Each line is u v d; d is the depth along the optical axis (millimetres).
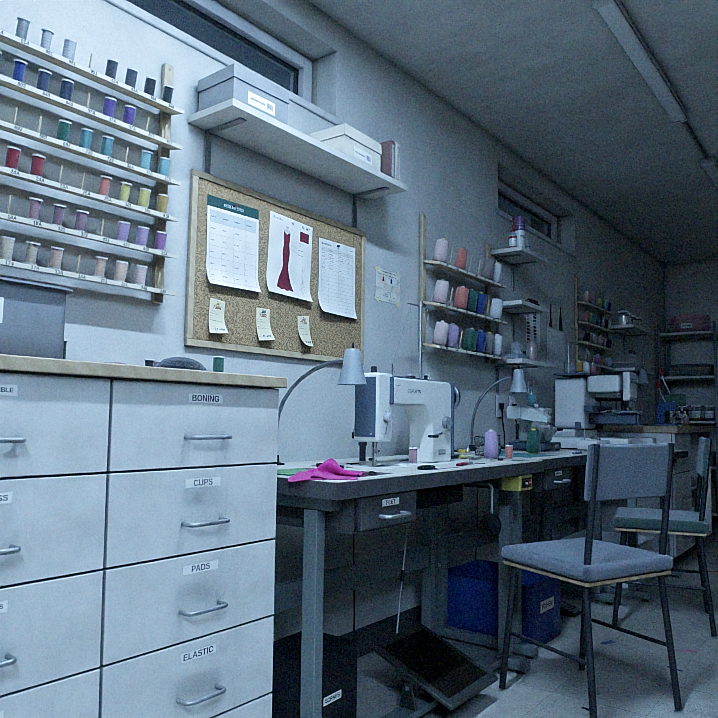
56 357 1261
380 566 2420
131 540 1287
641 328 5135
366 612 2649
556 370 4314
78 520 1203
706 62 2878
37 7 1672
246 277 2191
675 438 4150
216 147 2128
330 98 2641
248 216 2209
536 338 4074
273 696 1805
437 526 2867
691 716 2071
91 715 1205
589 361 4646
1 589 1091
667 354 6571
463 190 3416
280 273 2320
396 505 1754
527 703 2171
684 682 2348
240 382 1505
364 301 2689
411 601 2903
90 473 1247
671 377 6184
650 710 2117
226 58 2161
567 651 2670
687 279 6546
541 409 3347
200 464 1427
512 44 2782
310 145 2200
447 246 3038
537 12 2555
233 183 2158
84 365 1209
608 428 4364
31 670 1123
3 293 1187
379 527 1719
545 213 4603
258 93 2025
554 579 2843
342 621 2531
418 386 2235
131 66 1888
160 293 1919
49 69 1694
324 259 2506
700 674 2423
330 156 2291
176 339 1980
